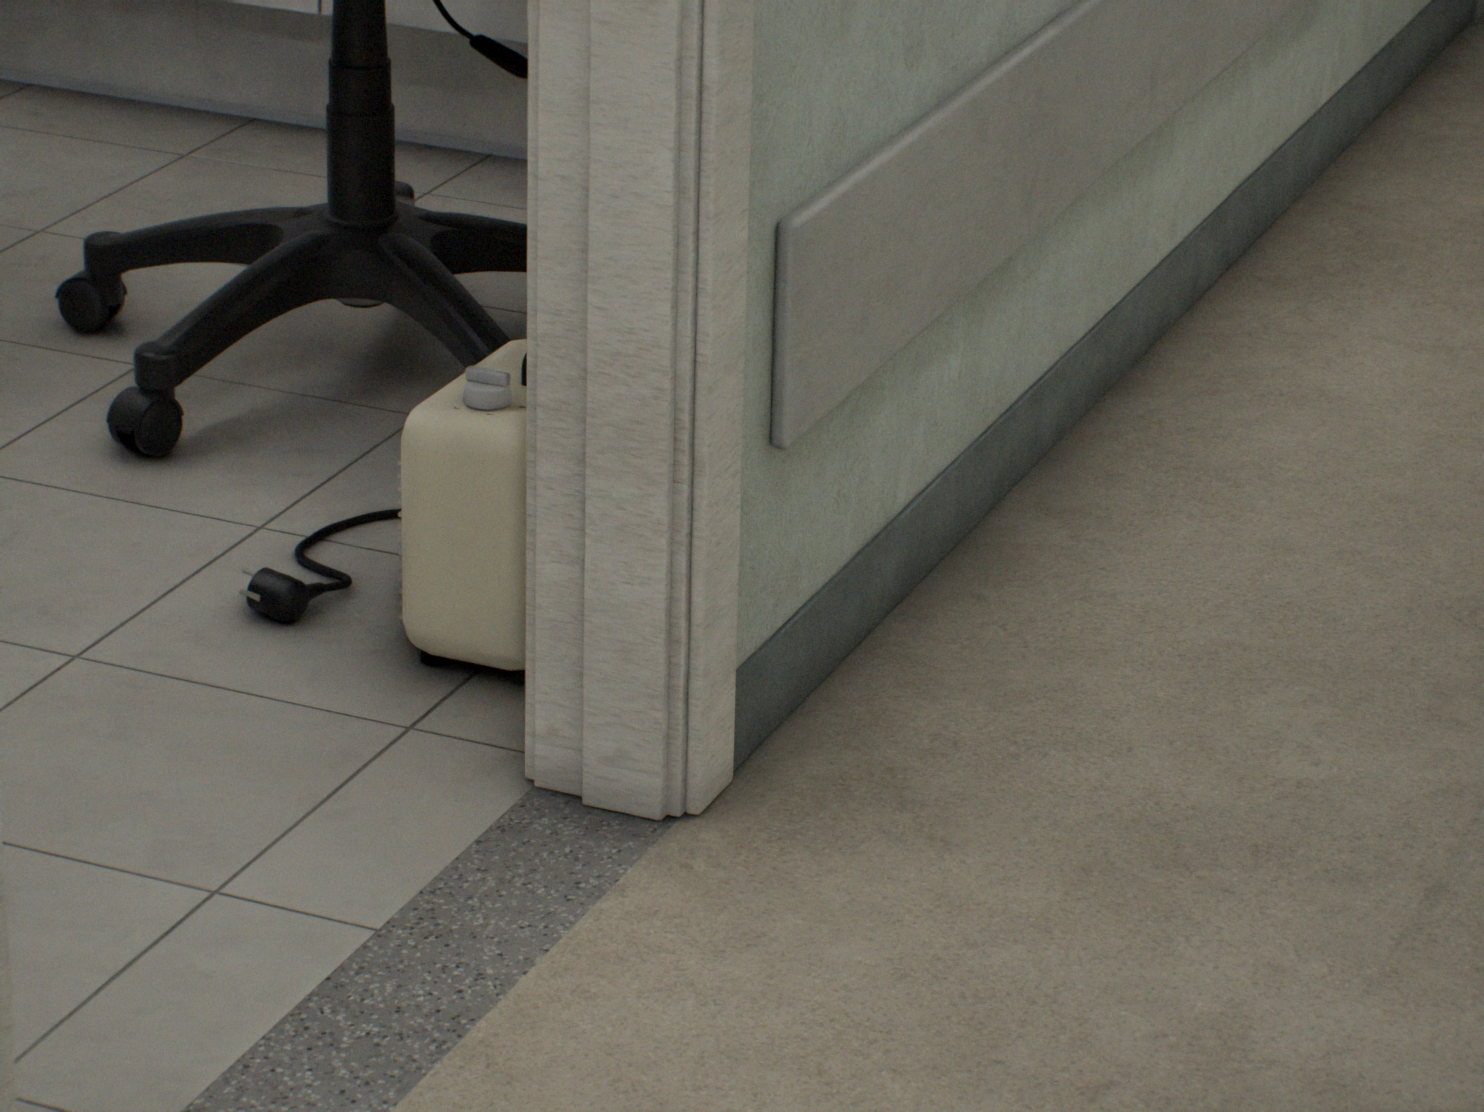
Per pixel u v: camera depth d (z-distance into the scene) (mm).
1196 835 2924
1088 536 3447
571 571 2891
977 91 3227
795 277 2910
